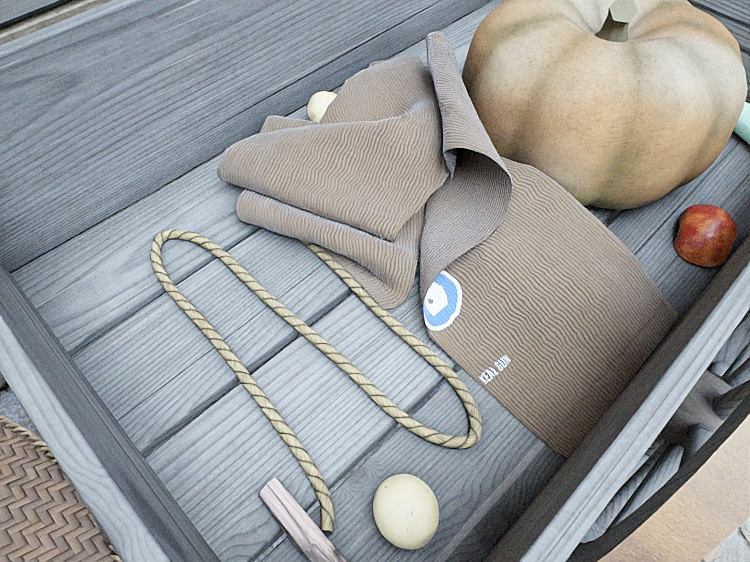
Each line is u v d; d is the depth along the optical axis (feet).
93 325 1.671
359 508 1.387
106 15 1.486
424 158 1.832
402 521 1.239
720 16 2.144
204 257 1.831
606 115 1.580
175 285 1.767
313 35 2.074
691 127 1.584
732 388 1.869
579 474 0.883
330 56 2.209
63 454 0.795
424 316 1.609
